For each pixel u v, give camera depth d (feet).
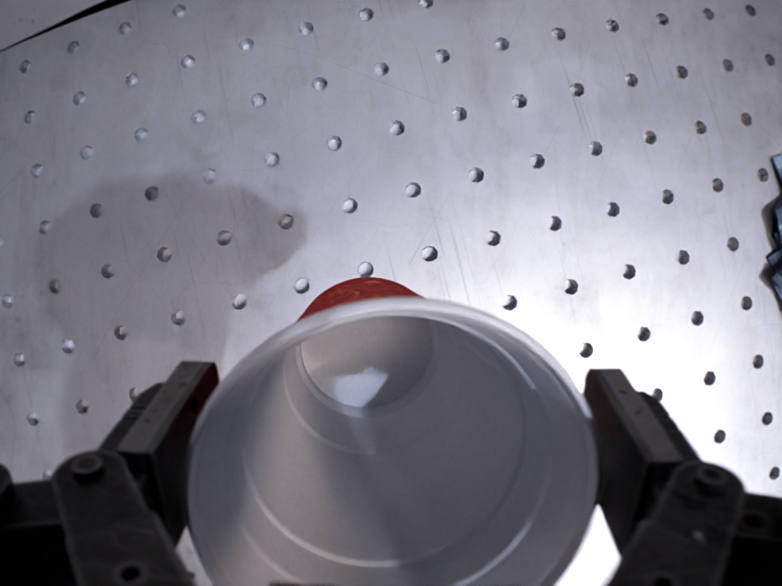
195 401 0.369
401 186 1.538
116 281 1.537
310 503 0.502
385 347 0.701
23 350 1.535
